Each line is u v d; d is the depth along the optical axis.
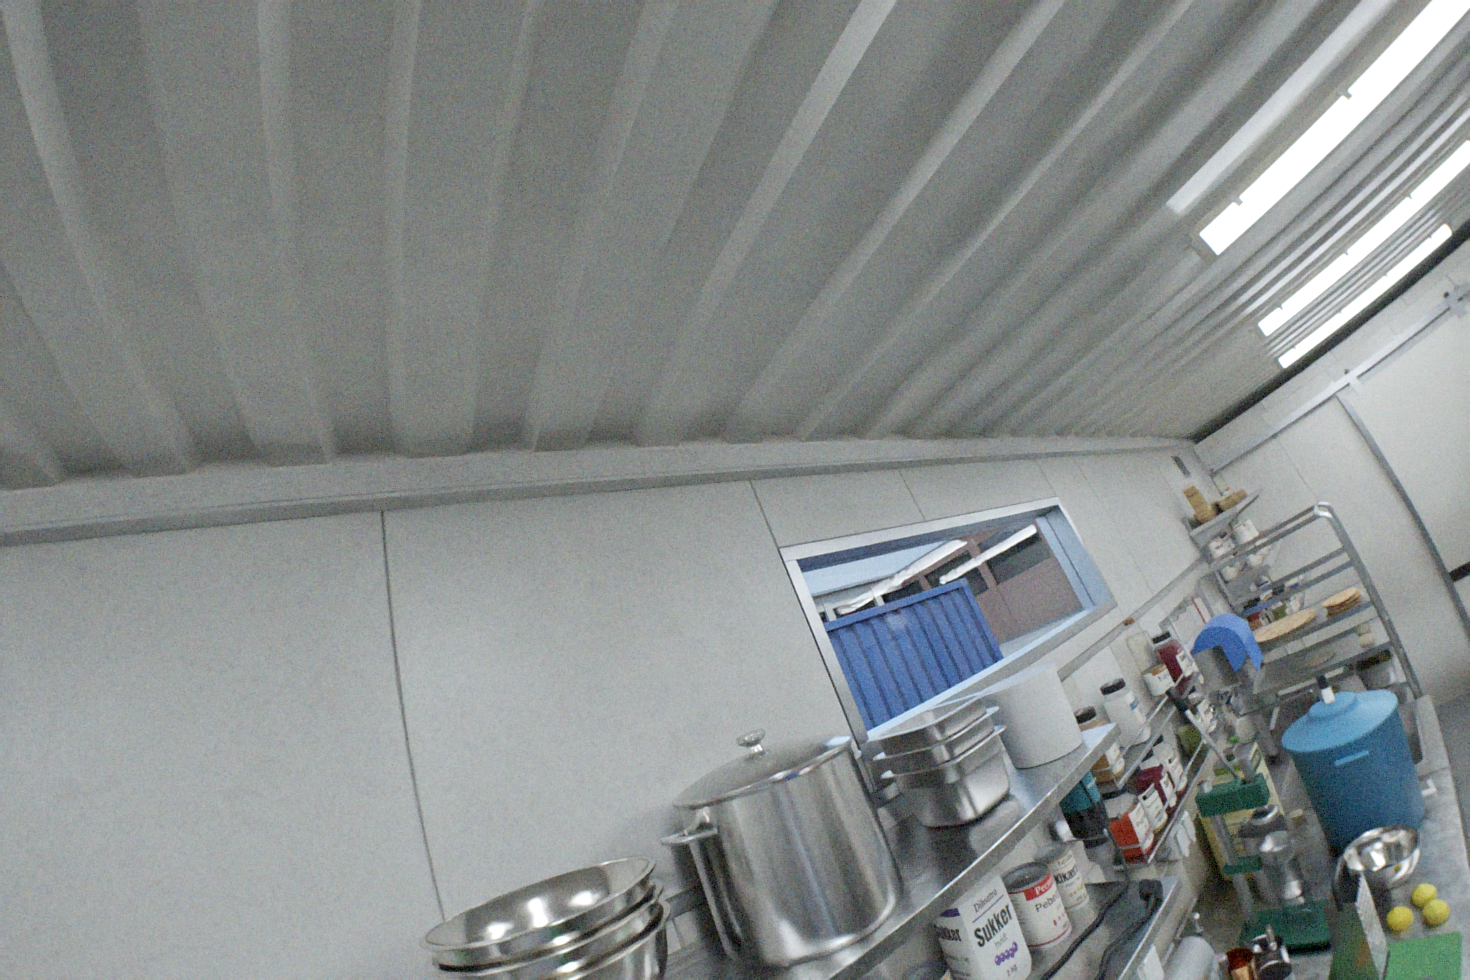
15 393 0.403
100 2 0.202
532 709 0.694
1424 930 0.443
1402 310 1.918
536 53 0.397
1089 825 0.879
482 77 0.383
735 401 1.020
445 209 0.478
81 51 0.219
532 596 0.777
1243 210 0.808
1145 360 1.539
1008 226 0.768
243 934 0.413
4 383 0.385
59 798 0.375
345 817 0.530
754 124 0.529
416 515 0.761
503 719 0.671
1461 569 1.687
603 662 0.772
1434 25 0.368
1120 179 0.729
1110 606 1.496
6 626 0.415
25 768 0.365
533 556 0.811
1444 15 0.343
